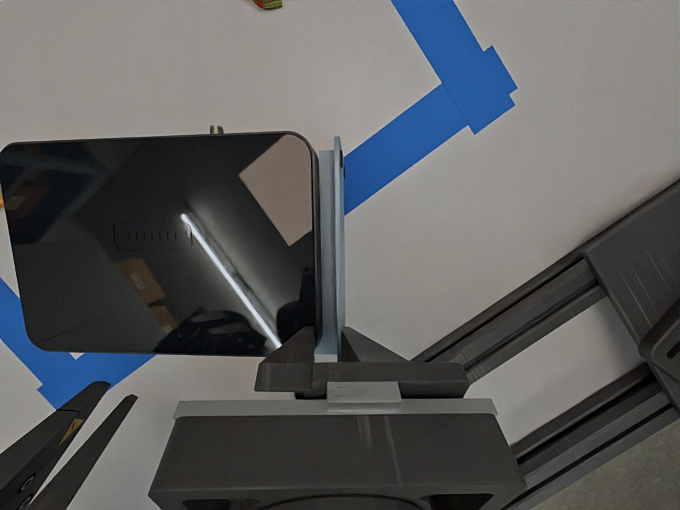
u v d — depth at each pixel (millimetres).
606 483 1121
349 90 229
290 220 192
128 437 268
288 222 192
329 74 228
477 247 249
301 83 228
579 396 270
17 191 205
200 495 76
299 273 196
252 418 88
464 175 240
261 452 81
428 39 225
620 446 243
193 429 85
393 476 77
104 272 208
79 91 226
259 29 222
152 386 262
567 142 238
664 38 228
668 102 235
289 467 78
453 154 238
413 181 240
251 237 196
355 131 234
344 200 241
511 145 237
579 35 227
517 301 243
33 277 213
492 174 240
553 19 225
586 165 241
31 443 136
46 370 258
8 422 264
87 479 274
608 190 244
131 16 220
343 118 232
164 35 222
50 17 219
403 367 99
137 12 219
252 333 205
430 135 235
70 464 136
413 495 80
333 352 231
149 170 195
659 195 239
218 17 221
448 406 93
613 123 236
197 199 195
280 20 222
